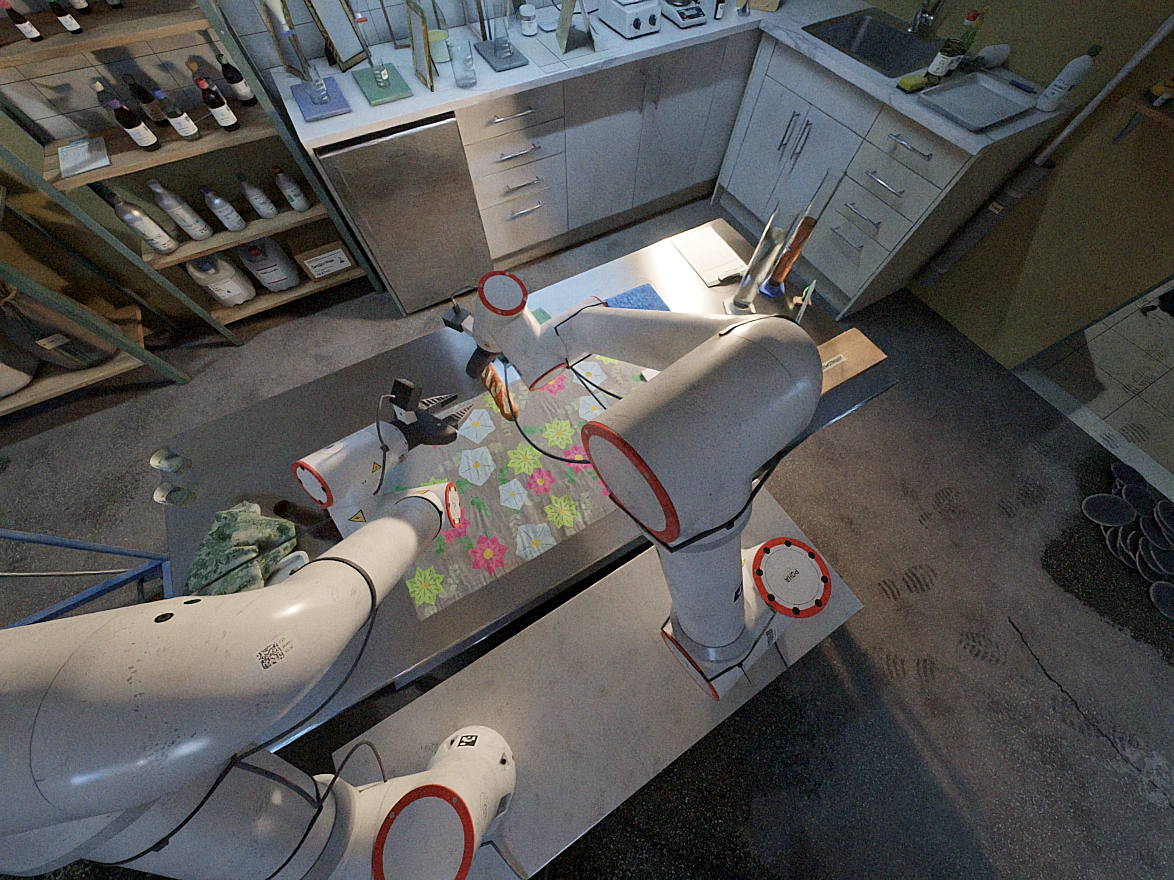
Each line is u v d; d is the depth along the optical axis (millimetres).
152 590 1558
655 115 1968
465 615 754
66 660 212
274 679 247
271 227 1753
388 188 1601
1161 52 1310
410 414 650
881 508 1724
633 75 1761
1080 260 1669
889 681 1441
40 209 1569
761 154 2143
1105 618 1538
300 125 1394
